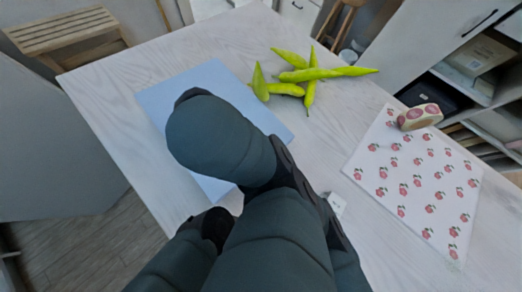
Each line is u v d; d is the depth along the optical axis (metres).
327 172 0.311
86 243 0.857
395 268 0.258
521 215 0.326
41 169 0.543
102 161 0.727
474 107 1.032
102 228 0.891
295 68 0.387
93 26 0.658
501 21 0.743
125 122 0.300
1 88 0.389
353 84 0.420
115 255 0.852
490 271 0.275
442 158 0.358
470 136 1.095
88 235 0.871
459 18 0.811
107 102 0.312
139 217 0.934
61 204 0.665
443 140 0.380
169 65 0.368
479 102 0.952
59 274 0.796
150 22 0.894
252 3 0.513
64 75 0.324
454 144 0.380
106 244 0.866
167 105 0.253
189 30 0.424
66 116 0.528
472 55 0.957
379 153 0.343
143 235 0.902
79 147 0.612
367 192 0.304
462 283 0.262
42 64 0.723
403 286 0.249
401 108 0.406
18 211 0.548
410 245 0.275
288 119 0.349
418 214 0.299
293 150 0.320
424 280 0.256
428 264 0.267
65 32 0.624
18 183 0.510
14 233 0.837
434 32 0.900
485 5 0.738
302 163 0.312
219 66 0.300
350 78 0.428
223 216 0.056
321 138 0.340
